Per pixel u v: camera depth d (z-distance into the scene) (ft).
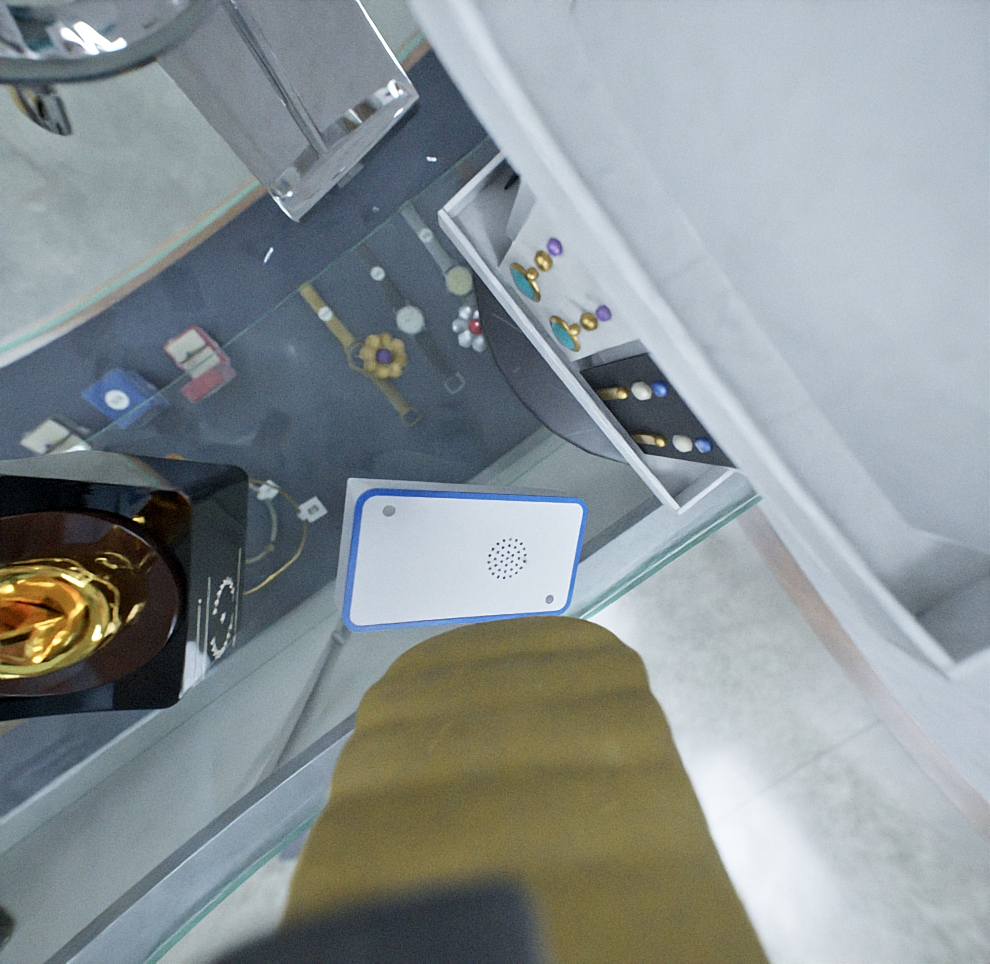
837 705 4.723
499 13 0.349
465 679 0.574
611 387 0.751
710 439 0.628
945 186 0.234
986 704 2.396
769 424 0.414
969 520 0.376
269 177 0.855
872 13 0.222
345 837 0.425
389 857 0.405
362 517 0.785
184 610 0.802
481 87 0.334
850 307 0.309
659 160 0.358
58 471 0.790
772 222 0.311
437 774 0.468
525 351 0.924
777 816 4.890
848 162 0.254
